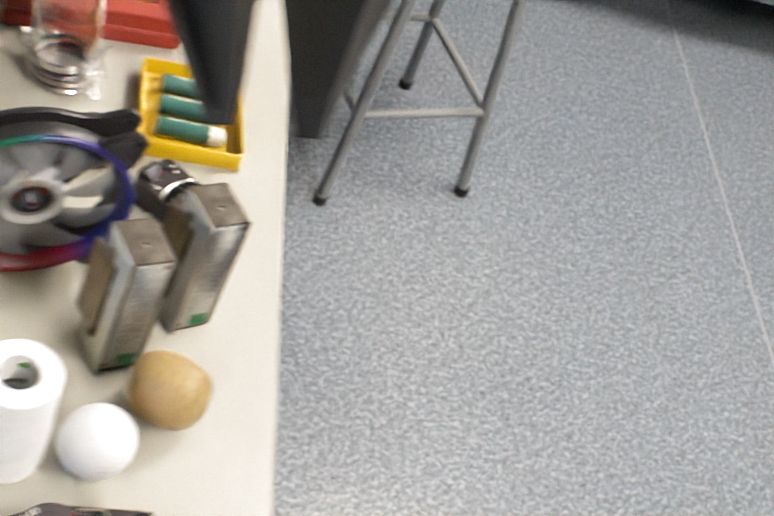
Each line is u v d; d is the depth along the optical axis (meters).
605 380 2.133
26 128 0.705
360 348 2.001
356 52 0.457
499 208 2.339
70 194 0.760
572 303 2.233
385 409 1.936
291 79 0.463
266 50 1.010
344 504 1.799
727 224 2.535
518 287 2.214
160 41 0.962
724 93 2.855
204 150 0.888
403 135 2.388
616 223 2.422
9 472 0.680
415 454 1.898
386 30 2.594
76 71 0.889
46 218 0.786
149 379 0.714
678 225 2.481
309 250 2.107
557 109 2.607
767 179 2.685
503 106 2.553
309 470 1.817
